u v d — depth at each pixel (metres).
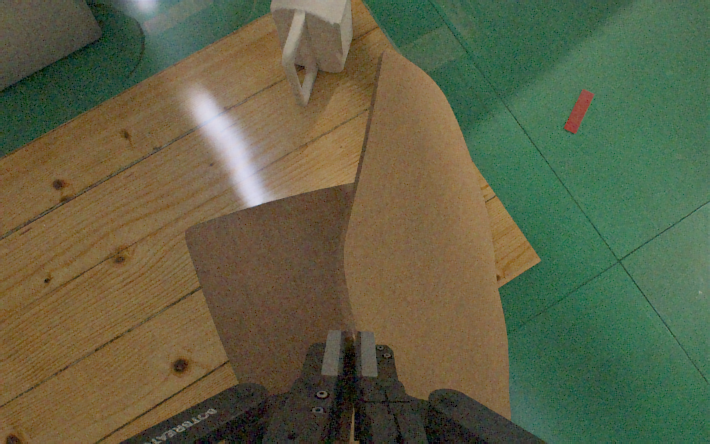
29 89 0.308
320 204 0.246
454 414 0.111
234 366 0.230
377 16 0.317
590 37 0.314
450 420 0.110
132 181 0.293
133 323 0.275
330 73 0.307
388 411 0.111
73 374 0.270
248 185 0.292
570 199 0.290
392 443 0.091
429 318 0.206
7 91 0.308
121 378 0.269
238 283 0.228
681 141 0.299
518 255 0.282
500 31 0.315
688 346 0.273
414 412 0.120
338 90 0.305
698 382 0.268
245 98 0.304
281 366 0.233
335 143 0.297
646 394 0.267
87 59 0.312
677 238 0.286
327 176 0.293
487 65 0.310
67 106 0.305
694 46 0.312
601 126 0.301
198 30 0.316
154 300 0.278
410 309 0.202
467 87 0.306
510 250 0.283
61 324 0.276
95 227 0.287
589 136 0.300
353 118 0.301
